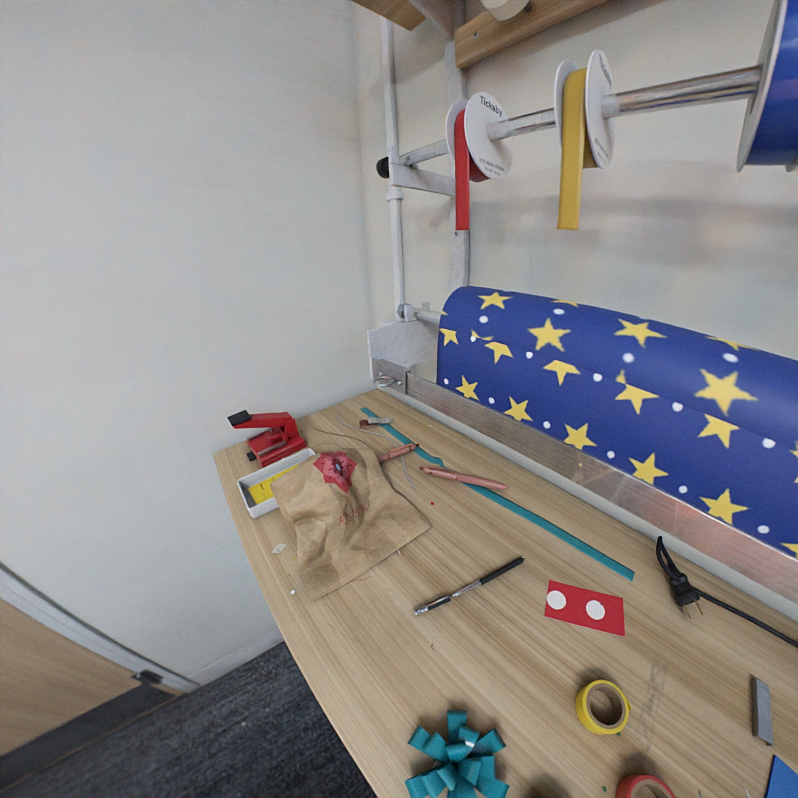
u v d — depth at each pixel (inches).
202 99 10.60
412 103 12.96
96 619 16.58
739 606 6.96
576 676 6.88
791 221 4.27
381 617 9.80
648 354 6.12
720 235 6.00
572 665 7.23
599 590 9.47
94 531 15.32
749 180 4.70
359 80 14.78
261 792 17.93
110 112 8.28
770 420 3.88
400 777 5.07
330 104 14.95
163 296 14.39
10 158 6.48
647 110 4.10
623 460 7.21
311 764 21.00
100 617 16.81
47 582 13.30
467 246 14.72
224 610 26.30
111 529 16.23
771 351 5.81
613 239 9.08
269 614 31.35
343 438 20.78
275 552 12.45
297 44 11.61
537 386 9.02
